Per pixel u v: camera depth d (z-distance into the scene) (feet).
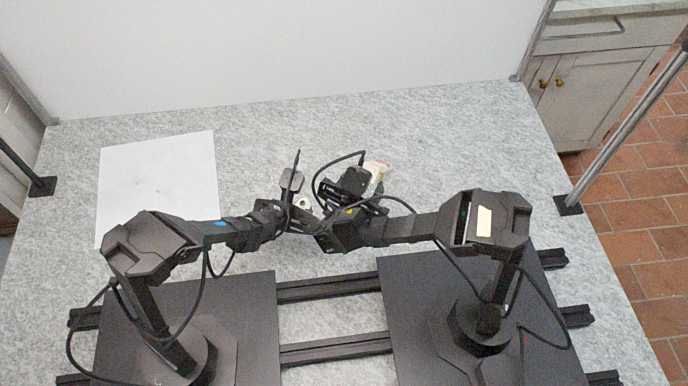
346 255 3.793
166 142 4.425
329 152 4.374
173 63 4.184
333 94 4.772
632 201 6.937
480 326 2.923
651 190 7.047
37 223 3.941
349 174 2.824
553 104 6.080
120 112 4.585
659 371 3.315
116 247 2.076
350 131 4.516
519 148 4.412
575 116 6.348
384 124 4.568
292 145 4.417
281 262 3.756
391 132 4.512
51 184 4.111
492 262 3.601
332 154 4.361
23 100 4.587
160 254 2.068
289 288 3.518
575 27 5.020
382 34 4.229
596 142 6.882
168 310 3.380
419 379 3.130
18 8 3.572
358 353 3.244
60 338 3.417
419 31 4.257
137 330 3.300
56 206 4.033
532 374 3.152
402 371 3.157
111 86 4.306
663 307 6.051
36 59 3.963
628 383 3.269
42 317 3.502
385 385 3.250
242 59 4.249
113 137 4.458
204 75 4.343
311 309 3.544
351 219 2.579
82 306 3.549
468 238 2.129
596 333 3.458
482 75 4.836
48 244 3.834
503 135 4.499
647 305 6.064
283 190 3.319
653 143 7.547
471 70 4.755
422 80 4.778
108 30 3.826
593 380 3.155
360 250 3.818
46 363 3.321
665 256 6.449
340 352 3.242
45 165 4.272
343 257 3.783
